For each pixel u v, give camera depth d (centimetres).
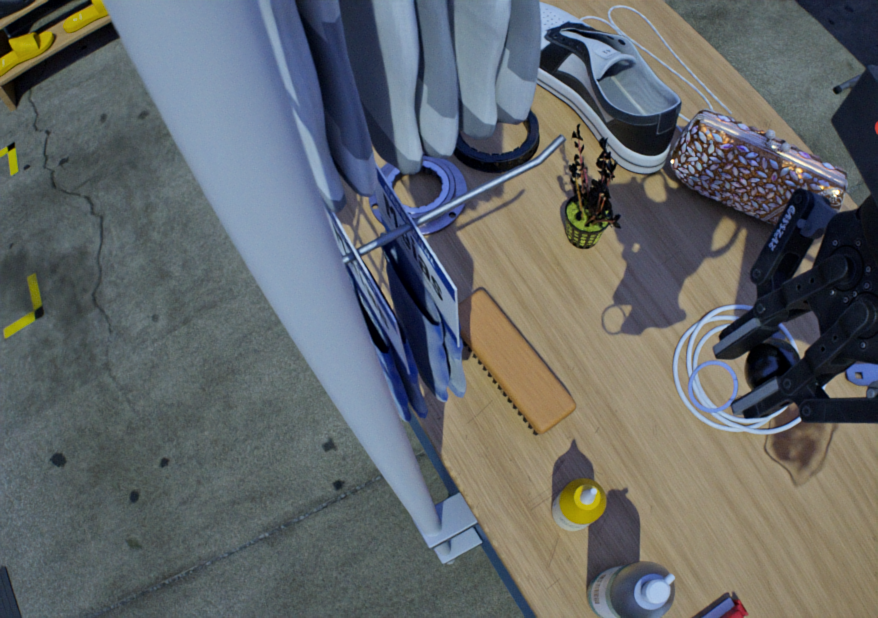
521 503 61.7
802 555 57.6
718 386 65.8
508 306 70.4
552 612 57.0
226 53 9.0
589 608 57.0
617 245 73.2
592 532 60.2
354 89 19.0
